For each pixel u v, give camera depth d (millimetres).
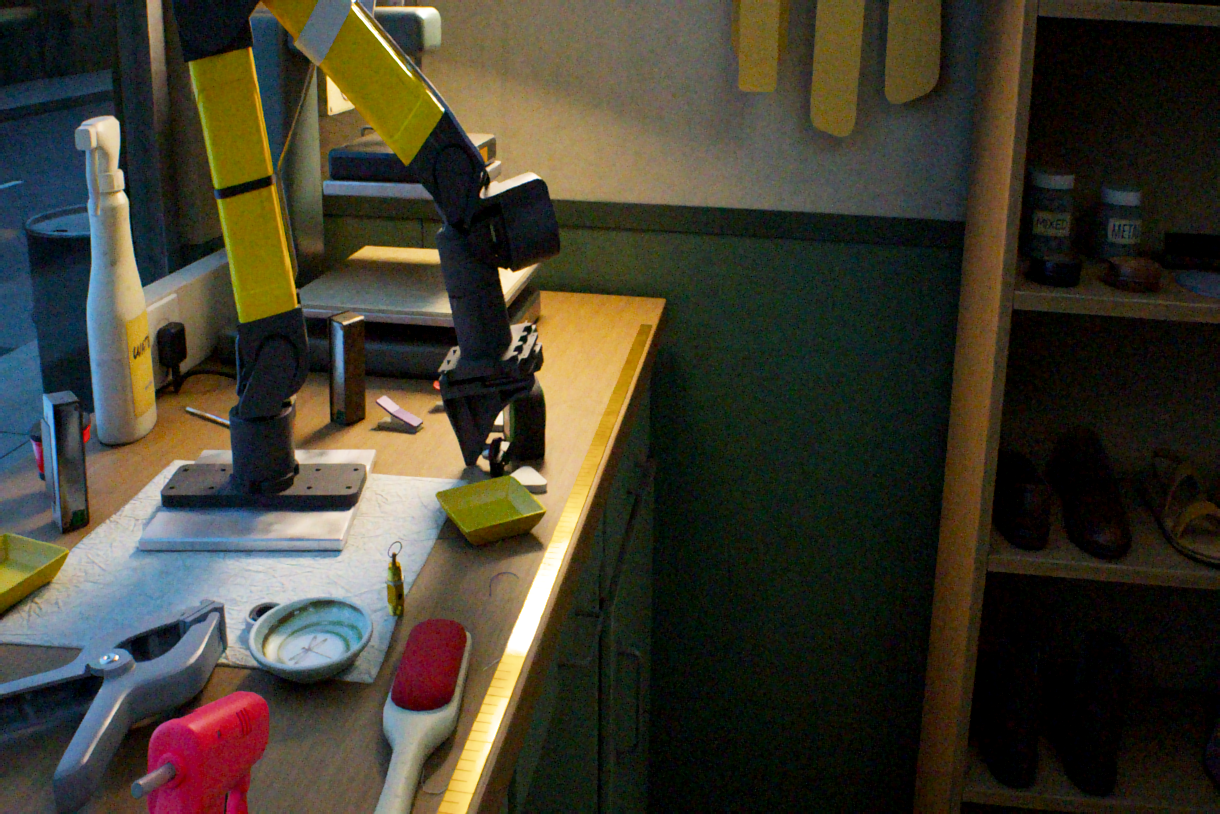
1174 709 1748
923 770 1832
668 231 1774
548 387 1386
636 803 1769
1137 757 1637
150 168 1500
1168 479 1721
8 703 729
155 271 1536
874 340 1760
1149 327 1671
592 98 1743
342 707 774
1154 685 1805
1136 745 1664
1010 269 1397
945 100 1656
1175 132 1598
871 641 1883
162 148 1503
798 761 1960
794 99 1693
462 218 1031
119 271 1172
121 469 1135
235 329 1436
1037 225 1556
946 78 1648
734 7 1645
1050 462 1746
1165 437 1706
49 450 999
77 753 645
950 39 1634
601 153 1762
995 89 1477
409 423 1241
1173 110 1592
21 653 820
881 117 1678
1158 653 1790
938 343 1744
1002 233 1399
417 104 1002
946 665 1667
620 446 1284
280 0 940
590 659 1062
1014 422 1741
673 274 1789
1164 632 1780
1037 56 1607
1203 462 1705
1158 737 1681
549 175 1784
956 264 1711
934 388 1762
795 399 1804
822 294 1757
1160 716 1731
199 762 548
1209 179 1605
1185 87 1581
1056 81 1610
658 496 1884
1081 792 1566
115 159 1165
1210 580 1448
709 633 1928
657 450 1864
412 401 1333
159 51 1481
